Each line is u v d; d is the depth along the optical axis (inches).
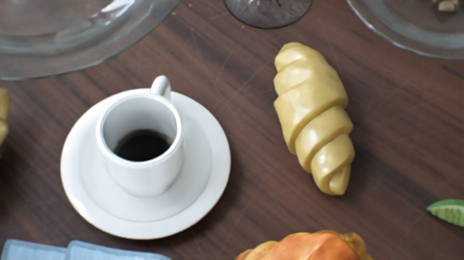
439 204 28.99
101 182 29.73
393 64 31.67
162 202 29.42
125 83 31.45
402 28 32.28
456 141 30.40
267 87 31.33
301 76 29.90
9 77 31.61
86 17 32.61
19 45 32.15
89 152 30.04
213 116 30.26
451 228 29.10
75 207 28.95
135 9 32.73
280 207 29.48
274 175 29.95
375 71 31.56
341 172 29.08
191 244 28.98
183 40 32.15
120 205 29.39
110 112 28.48
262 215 29.37
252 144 30.43
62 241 29.06
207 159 29.85
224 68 31.66
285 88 30.06
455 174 29.89
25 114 30.99
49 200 29.66
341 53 31.87
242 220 29.31
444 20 32.42
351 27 32.32
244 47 32.01
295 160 30.17
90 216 28.78
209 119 30.19
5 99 29.63
